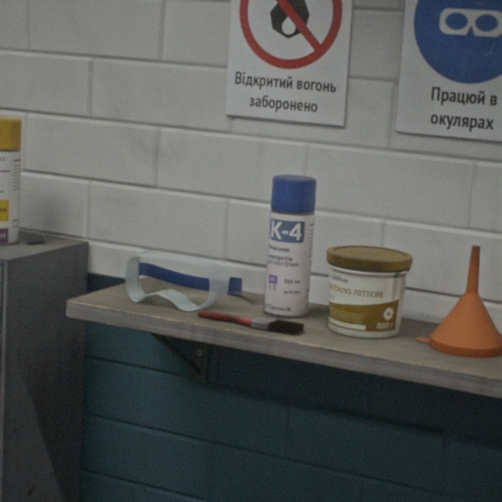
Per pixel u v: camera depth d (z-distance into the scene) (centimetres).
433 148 185.2
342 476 199.3
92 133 211.2
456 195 184.7
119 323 184.8
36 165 217.1
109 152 210.2
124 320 184.3
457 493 190.9
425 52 183.4
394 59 186.1
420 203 187.3
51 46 212.5
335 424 198.3
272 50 194.1
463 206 184.5
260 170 198.3
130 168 208.8
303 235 183.3
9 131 202.4
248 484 207.0
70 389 215.0
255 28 194.9
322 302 196.6
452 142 183.8
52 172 215.8
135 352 213.2
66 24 210.6
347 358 169.3
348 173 191.8
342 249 181.1
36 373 205.4
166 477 213.8
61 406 213.2
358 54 188.5
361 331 175.8
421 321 188.4
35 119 215.9
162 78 203.9
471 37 180.1
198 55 200.5
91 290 215.5
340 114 190.5
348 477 198.8
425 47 183.3
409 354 169.1
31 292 201.2
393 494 195.5
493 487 188.2
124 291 196.3
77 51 210.4
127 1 204.8
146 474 215.5
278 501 204.9
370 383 195.0
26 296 200.1
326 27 189.7
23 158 218.4
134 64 205.9
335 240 194.1
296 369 200.1
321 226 194.8
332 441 198.9
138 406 214.6
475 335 169.9
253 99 196.7
